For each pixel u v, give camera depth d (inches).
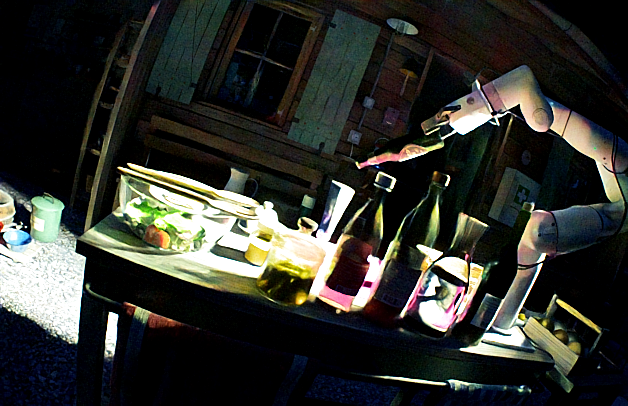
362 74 90.86
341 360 25.09
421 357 25.87
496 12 92.53
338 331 23.39
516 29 94.32
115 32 166.14
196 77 87.90
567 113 27.24
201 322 23.31
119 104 73.43
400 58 94.40
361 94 96.02
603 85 71.73
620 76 63.84
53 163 123.29
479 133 115.21
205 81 91.35
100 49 167.43
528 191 101.28
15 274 54.50
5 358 36.08
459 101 29.62
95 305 21.82
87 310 21.85
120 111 75.09
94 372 23.12
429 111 223.07
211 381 20.83
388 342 24.05
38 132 154.89
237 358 20.56
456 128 31.25
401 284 23.91
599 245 115.99
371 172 97.77
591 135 24.26
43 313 49.88
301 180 100.20
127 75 72.05
